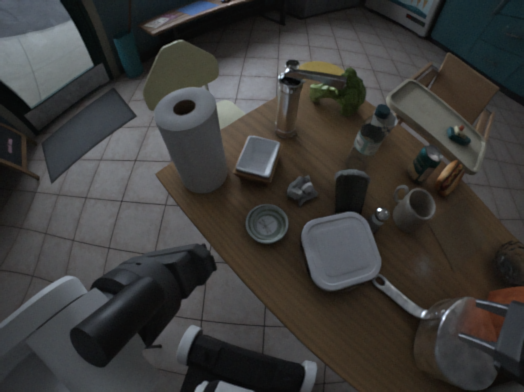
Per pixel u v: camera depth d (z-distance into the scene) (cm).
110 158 158.2
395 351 45.6
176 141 46.2
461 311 40.5
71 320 13.9
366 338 47.6
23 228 127.9
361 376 43.2
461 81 91.9
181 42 90.0
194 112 45.8
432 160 57.9
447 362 35.7
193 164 52.7
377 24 281.9
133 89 194.5
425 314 46.1
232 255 56.3
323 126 76.1
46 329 12.8
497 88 78.9
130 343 17.1
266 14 270.9
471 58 239.7
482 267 54.5
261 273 54.6
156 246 130.8
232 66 209.0
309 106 80.3
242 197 63.5
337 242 51.5
